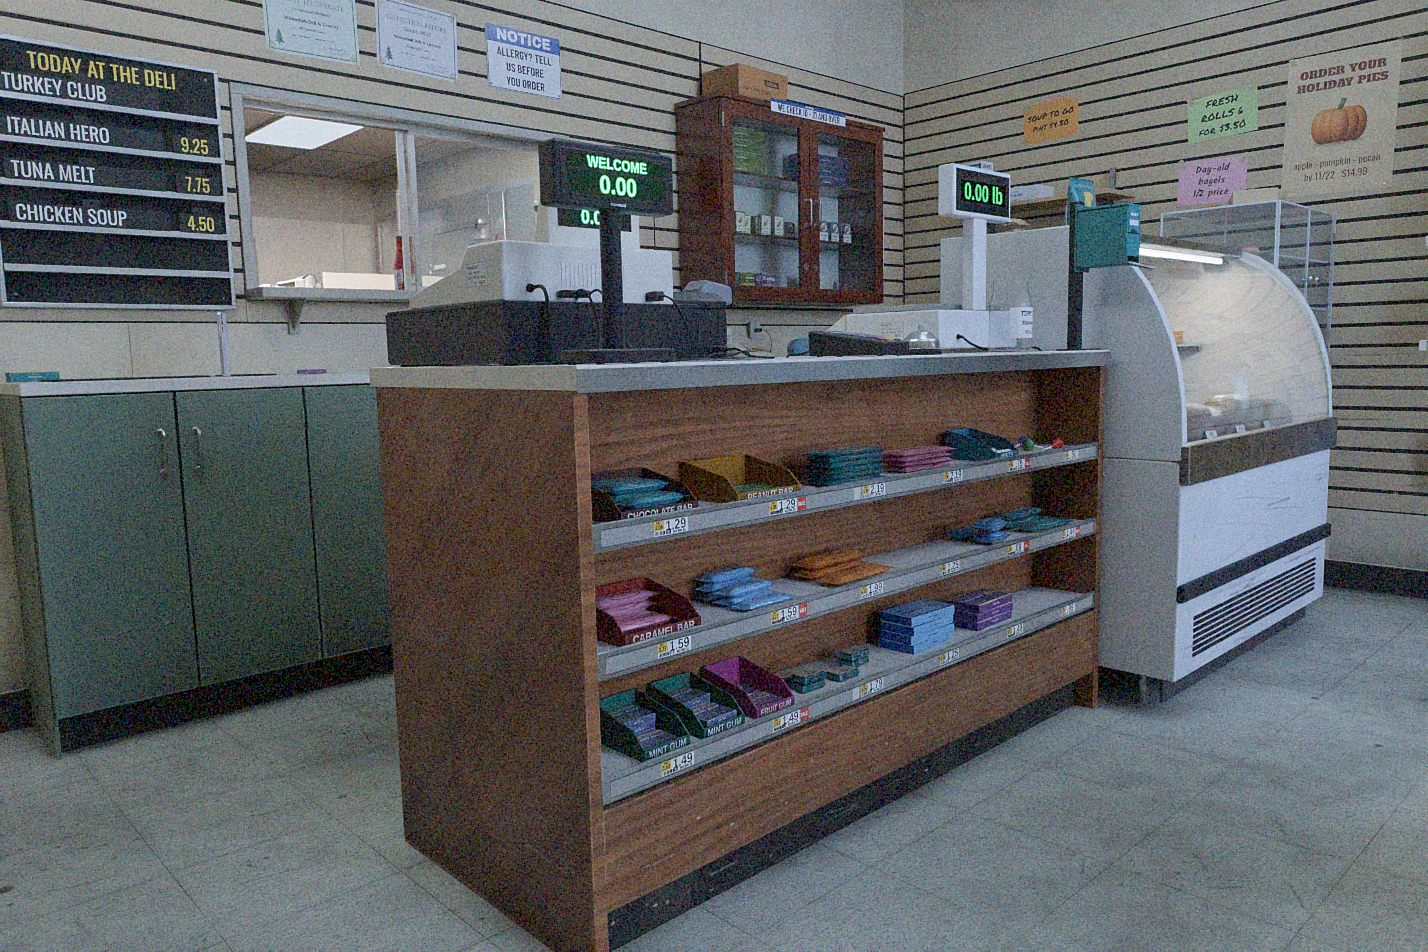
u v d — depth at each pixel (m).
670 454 1.734
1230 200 3.624
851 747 1.875
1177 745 2.319
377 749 2.400
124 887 1.791
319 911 1.699
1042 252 2.590
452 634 1.709
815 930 1.610
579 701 1.444
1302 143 3.713
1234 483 2.632
